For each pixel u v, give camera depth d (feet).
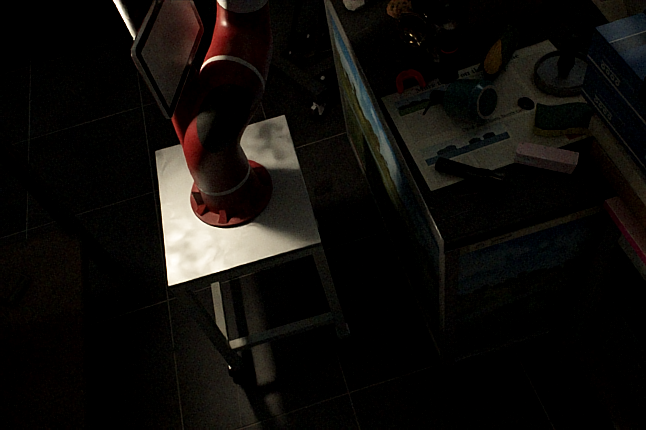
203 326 5.142
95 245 6.764
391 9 4.990
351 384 5.930
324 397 5.901
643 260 3.506
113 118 8.676
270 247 4.586
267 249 4.580
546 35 4.593
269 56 4.258
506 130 4.141
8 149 5.428
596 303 4.612
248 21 4.059
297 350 6.217
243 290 6.723
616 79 3.426
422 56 4.687
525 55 4.508
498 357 5.859
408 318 6.223
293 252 4.565
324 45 8.859
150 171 7.982
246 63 3.990
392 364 5.978
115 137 8.448
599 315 5.420
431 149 4.152
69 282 6.119
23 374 5.617
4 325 5.953
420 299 5.683
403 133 4.275
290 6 9.503
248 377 6.140
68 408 5.356
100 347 6.612
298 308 6.486
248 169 4.669
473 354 5.391
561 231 4.034
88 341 5.849
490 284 4.401
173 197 5.026
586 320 4.846
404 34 4.751
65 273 6.191
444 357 5.246
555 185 3.830
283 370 6.121
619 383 4.974
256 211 4.763
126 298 6.914
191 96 3.920
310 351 6.189
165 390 6.210
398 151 4.223
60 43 9.880
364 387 5.898
